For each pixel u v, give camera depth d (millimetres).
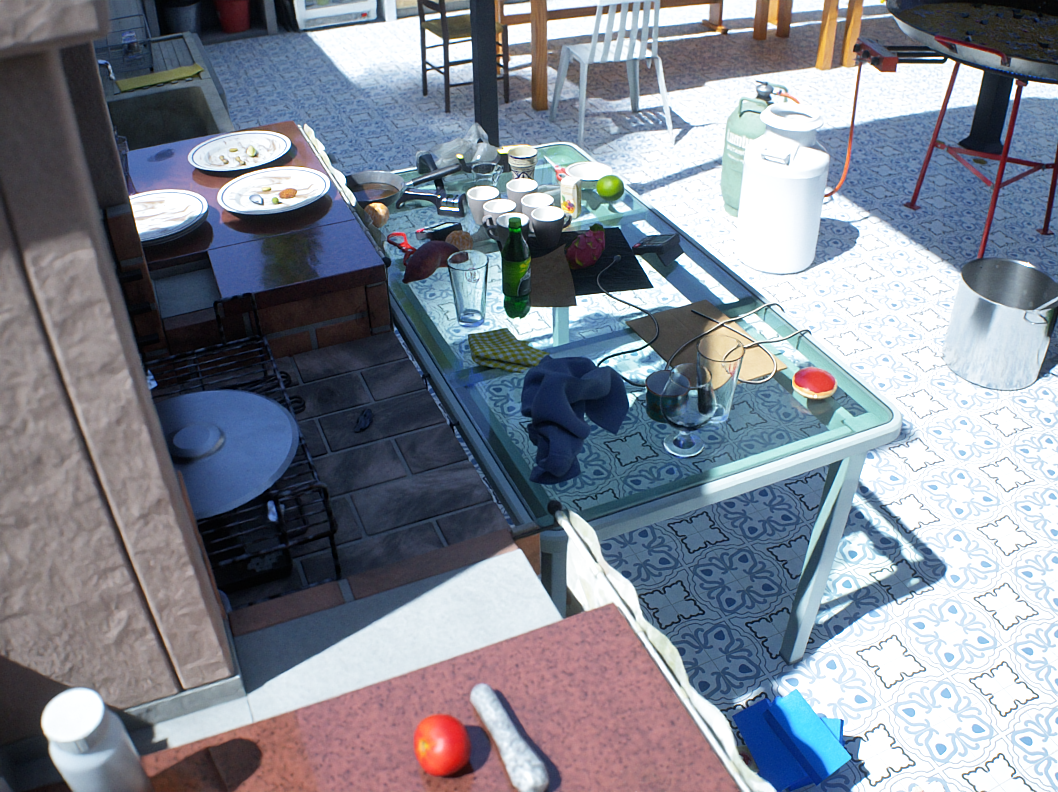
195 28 6570
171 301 1890
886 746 2096
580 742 1042
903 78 5908
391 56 6230
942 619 2393
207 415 1591
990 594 2456
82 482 883
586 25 6797
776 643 2347
